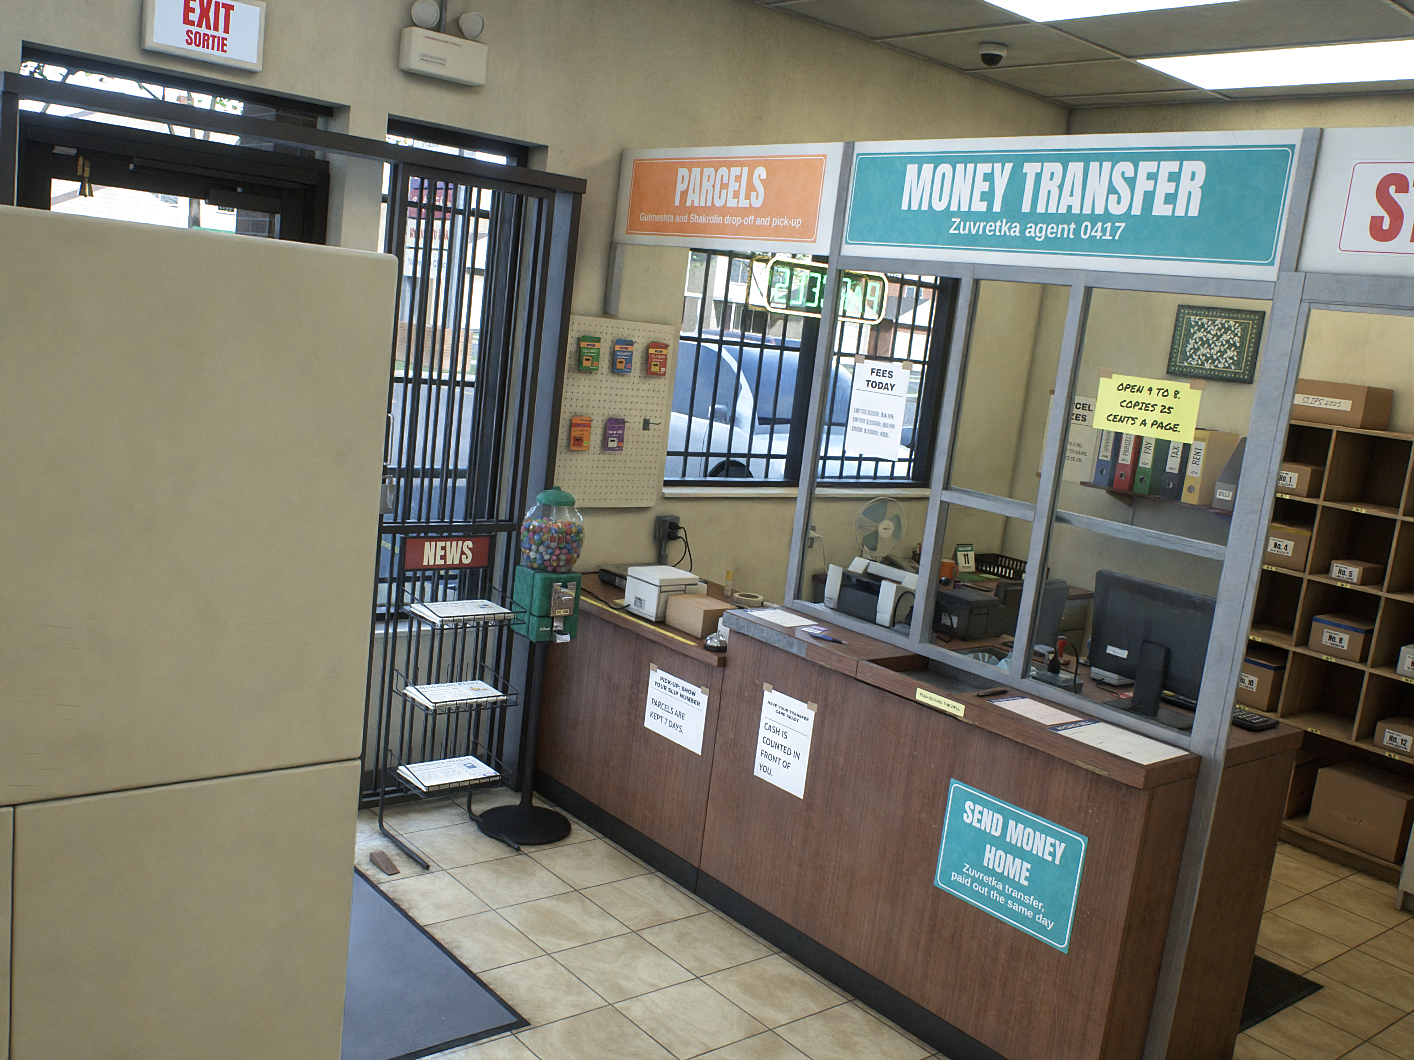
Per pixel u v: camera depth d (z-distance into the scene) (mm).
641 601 4427
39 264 1152
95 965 1315
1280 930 4436
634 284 4957
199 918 1377
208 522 1297
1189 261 3087
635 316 4991
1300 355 2909
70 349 1183
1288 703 5316
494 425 4581
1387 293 2729
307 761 1421
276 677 1378
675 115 4917
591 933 3855
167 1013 1376
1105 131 6256
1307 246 2871
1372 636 5102
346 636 1420
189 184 4030
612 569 4876
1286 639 5378
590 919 3943
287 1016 1469
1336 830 5146
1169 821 3038
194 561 1296
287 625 1373
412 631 4630
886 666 3675
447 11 4257
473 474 4940
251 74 3904
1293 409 5275
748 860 3999
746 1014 3505
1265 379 2937
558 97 4584
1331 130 2824
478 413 4899
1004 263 3498
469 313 4357
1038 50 5283
